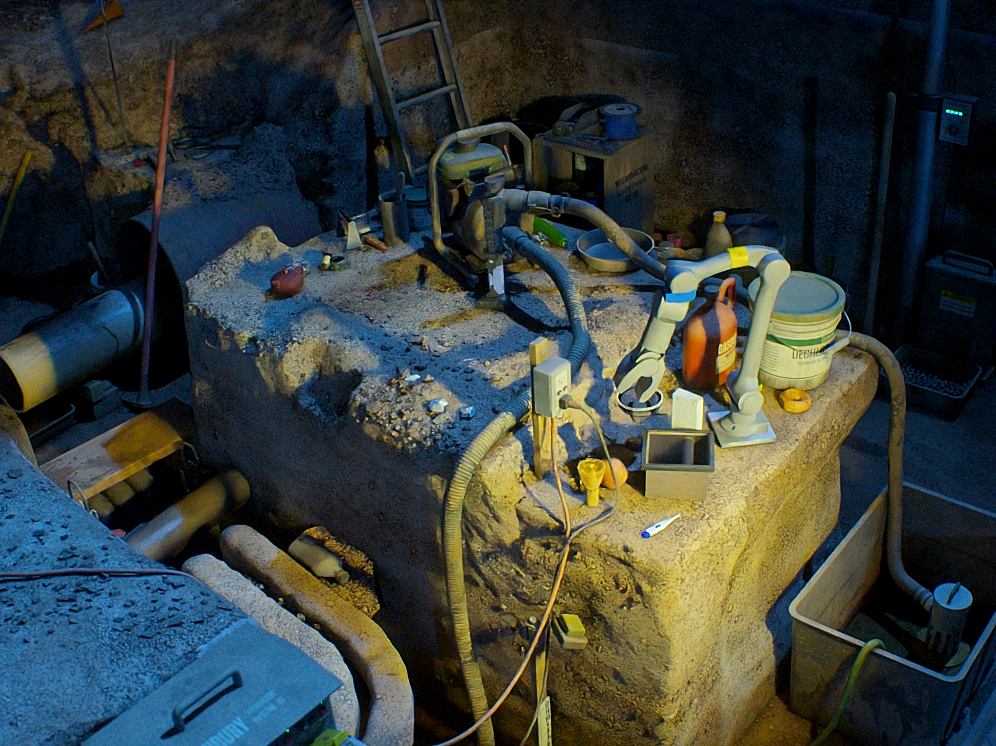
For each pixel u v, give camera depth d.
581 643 2.727
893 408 3.319
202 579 3.185
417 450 2.930
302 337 3.287
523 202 3.466
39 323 5.090
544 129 5.643
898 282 4.997
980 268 4.561
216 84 5.588
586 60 5.589
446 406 2.981
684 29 5.172
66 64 5.699
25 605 2.333
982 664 3.158
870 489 4.157
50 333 4.580
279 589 3.151
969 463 4.248
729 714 3.145
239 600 3.092
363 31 5.044
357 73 5.082
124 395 4.938
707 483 2.765
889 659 2.938
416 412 2.986
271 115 5.356
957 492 4.107
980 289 4.510
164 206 4.931
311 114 5.165
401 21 5.238
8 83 5.613
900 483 3.451
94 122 5.480
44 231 5.883
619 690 2.837
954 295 4.596
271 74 5.399
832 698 3.149
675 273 2.733
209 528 3.557
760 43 4.987
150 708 1.927
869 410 4.580
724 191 5.379
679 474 2.762
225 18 5.698
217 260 3.730
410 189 3.945
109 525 3.720
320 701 1.943
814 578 3.196
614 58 5.487
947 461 4.270
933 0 4.137
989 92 4.450
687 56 5.230
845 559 3.340
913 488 3.508
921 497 3.501
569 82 5.707
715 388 3.198
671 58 5.280
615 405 3.121
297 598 3.101
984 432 4.409
